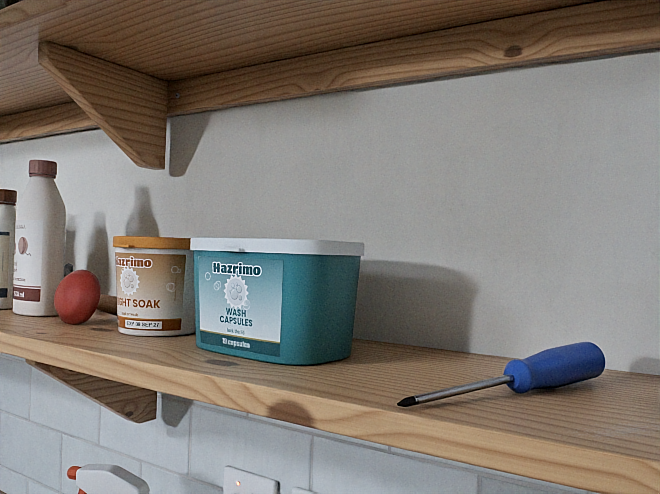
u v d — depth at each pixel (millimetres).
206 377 430
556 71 538
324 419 372
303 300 472
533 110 549
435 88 604
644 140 496
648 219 493
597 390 419
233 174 756
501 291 561
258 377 428
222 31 609
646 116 496
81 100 694
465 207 583
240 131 751
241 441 736
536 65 548
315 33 606
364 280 645
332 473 661
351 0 523
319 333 480
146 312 598
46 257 730
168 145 825
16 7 594
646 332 492
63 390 951
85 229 927
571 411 358
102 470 680
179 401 801
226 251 511
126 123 741
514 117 559
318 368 470
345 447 653
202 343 535
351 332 521
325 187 676
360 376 444
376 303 636
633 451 284
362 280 646
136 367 473
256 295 489
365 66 628
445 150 597
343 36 612
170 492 805
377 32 598
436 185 601
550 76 541
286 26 590
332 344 495
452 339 587
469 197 581
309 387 402
